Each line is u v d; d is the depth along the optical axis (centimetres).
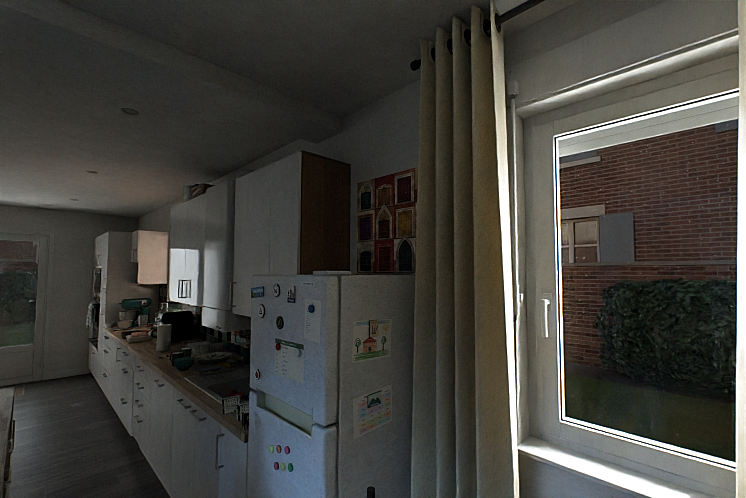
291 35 138.5
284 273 185.0
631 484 105.0
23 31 123.0
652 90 113.4
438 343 125.9
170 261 335.7
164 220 486.1
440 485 123.7
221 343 327.1
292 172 183.2
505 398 120.9
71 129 230.4
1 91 182.2
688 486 103.7
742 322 81.4
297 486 121.5
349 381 120.2
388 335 134.9
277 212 192.8
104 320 448.9
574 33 121.0
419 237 135.4
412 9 124.6
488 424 115.0
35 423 366.8
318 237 185.7
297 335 125.1
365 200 190.9
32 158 289.5
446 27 133.7
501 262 123.7
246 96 168.1
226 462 168.5
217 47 146.0
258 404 145.6
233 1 121.2
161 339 310.2
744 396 79.7
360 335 124.5
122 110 202.1
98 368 469.4
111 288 453.2
